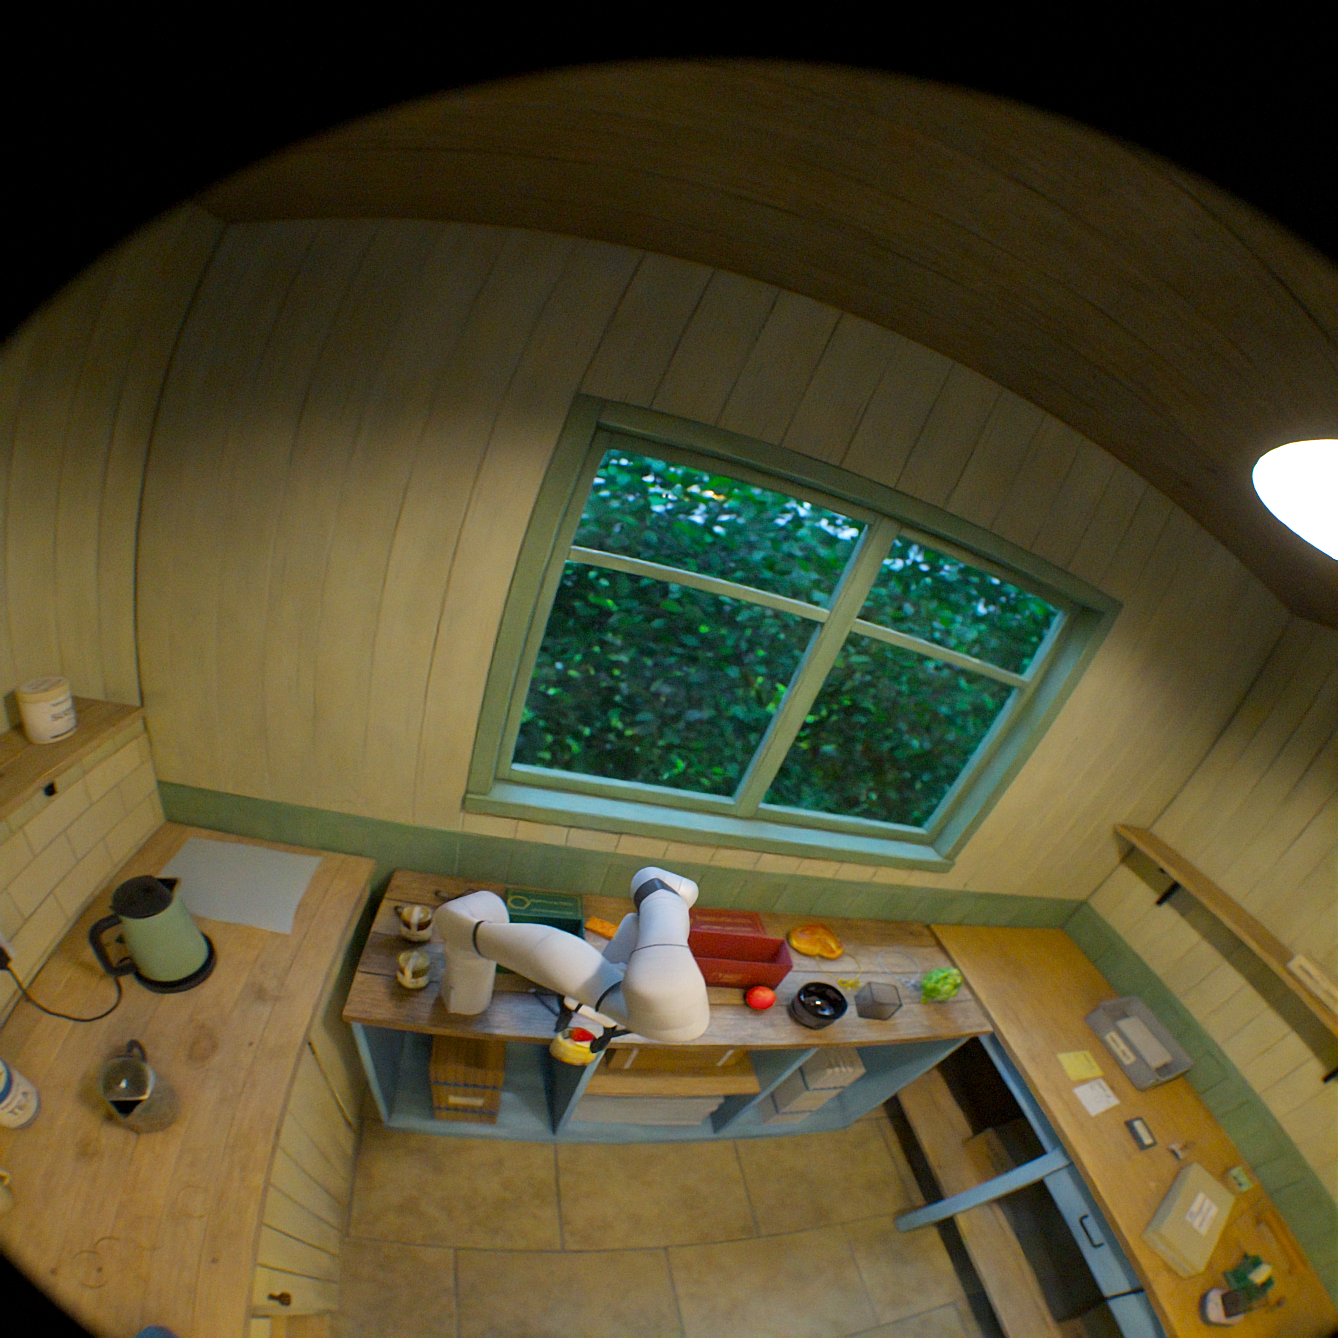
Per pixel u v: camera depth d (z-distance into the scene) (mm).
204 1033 690
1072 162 158
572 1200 1290
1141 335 418
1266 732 1331
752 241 497
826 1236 1339
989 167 209
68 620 590
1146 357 466
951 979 1314
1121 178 152
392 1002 948
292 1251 576
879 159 244
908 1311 1086
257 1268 430
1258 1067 1082
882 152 230
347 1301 765
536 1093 1557
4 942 479
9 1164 288
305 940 964
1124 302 363
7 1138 319
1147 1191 873
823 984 1264
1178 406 555
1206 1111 1156
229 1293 334
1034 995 1540
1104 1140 1026
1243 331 292
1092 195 195
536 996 1082
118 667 778
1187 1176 872
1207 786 1524
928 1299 1131
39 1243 221
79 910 734
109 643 727
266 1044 732
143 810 962
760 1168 1553
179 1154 486
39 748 514
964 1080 1851
